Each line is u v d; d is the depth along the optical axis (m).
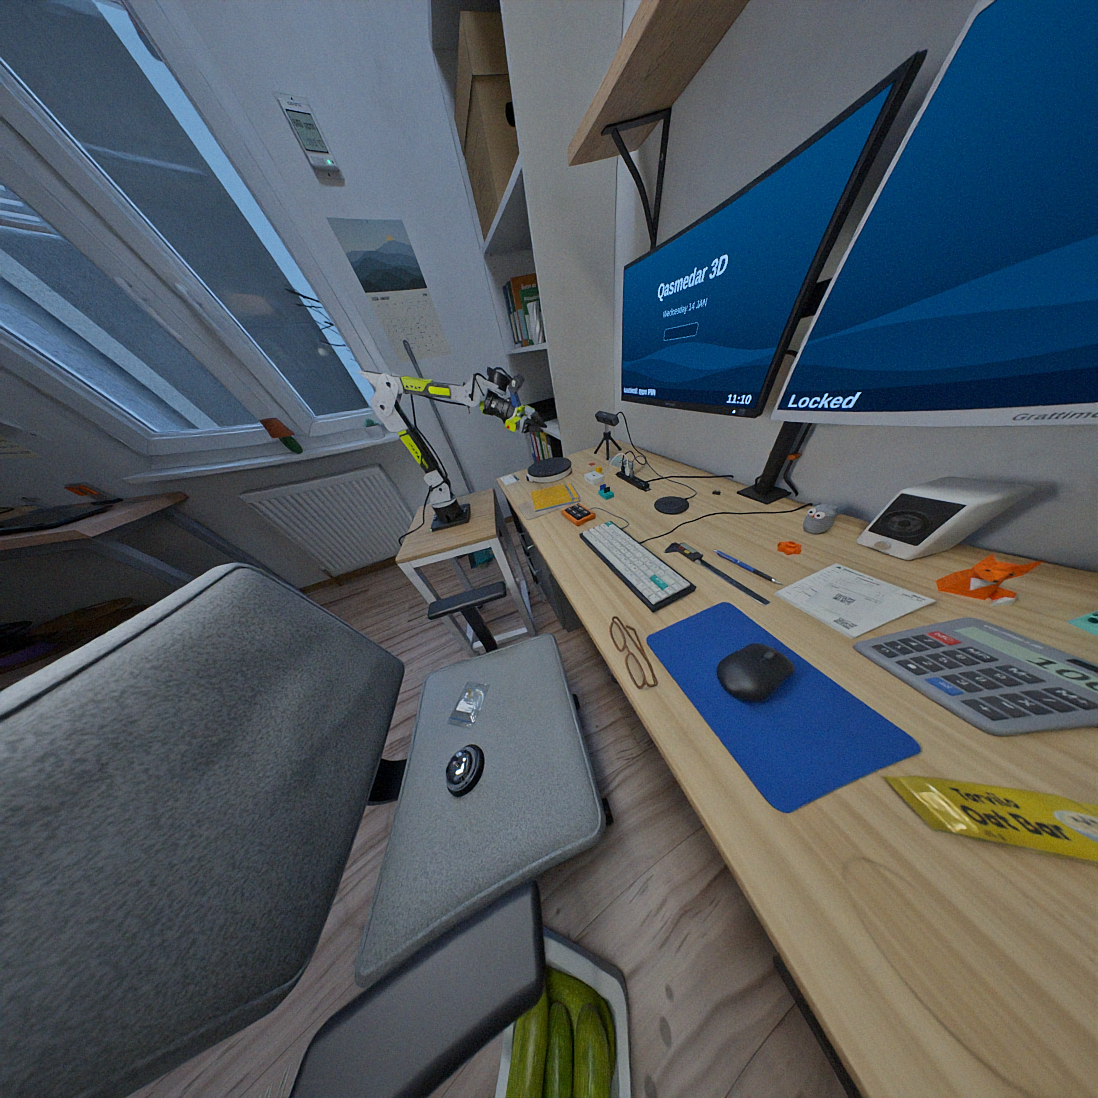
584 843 0.506
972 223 0.383
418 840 0.543
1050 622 0.426
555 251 0.949
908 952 0.260
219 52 1.127
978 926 0.269
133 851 0.328
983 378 0.394
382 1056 0.307
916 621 0.438
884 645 0.404
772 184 0.504
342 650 0.566
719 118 0.682
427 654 1.415
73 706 0.322
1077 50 0.347
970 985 0.255
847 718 0.354
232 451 1.524
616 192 0.951
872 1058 0.239
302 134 1.185
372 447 1.699
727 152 0.677
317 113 1.196
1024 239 0.366
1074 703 0.349
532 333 1.348
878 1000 0.250
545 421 1.623
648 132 0.808
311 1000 0.772
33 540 1.203
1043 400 0.376
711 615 0.486
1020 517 0.505
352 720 0.536
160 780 0.348
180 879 0.343
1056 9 0.352
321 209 1.266
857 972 0.255
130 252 1.219
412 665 1.380
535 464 1.176
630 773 0.907
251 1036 0.772
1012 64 0.365
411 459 1.810
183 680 0.374
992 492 0.454
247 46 1.134
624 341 0.892
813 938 0.263
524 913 0.331
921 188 0.402
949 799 0.297
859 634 0.424
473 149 1.166
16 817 0.297
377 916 0.503
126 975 0.318
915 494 0.484
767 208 0.512
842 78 0.545
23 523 1.251
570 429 1.288
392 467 1.795
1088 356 0.358
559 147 0.863
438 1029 0.306
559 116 0.844
